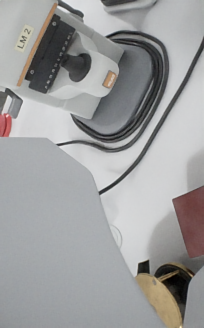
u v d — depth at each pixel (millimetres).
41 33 223
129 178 389
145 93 379
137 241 360
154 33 391
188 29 343
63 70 340
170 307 226
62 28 308
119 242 380
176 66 352
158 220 340
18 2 199
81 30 339
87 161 465
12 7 202
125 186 392
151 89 373
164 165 347
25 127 677
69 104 395
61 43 320
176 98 341
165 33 374
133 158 389
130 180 387
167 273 289
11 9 203
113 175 414
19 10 201
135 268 354
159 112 365
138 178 376
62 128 541
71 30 318
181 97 341
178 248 311
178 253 309
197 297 90
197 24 331
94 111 436
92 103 424
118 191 401
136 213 369
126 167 396
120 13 462
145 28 407
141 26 415
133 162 379
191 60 335
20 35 212
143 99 390
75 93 353
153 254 336
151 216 349
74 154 497
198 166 309
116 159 414
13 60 223
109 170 422
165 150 349
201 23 326
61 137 539
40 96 355
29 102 686
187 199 262
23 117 698
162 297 237
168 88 359
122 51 405
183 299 262
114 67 295
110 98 417
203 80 318
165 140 351
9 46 213
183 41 347
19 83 236
